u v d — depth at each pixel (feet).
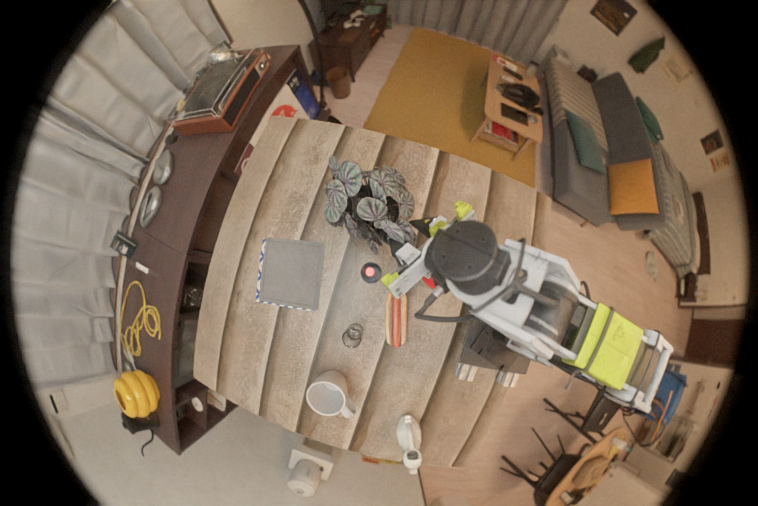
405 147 1.863
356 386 1.685
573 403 4.331
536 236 1.795
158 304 1.733
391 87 5.052
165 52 1.095
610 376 0.413
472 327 1.579
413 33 5.335
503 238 1.792
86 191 0.934
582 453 3.900
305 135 1.878
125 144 1.307
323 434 1.638
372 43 4.892
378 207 1.083
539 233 1.798
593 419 2.866
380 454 1.620
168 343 1.696
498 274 0.520
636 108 2.412
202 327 1.718
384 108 4.969
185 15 0.890
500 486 4.092
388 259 1.776
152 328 1.706
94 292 1.337
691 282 3.359
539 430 4.283
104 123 0.868
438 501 3.934
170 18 0.743
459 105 5.000
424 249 0.939
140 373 1.465
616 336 0.445
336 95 4.907
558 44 3.820
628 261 4.706
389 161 1.850
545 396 4.388
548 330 0.543
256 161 1.858
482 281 0.580
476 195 1.825
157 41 0.843
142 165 1.707
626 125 2.922
